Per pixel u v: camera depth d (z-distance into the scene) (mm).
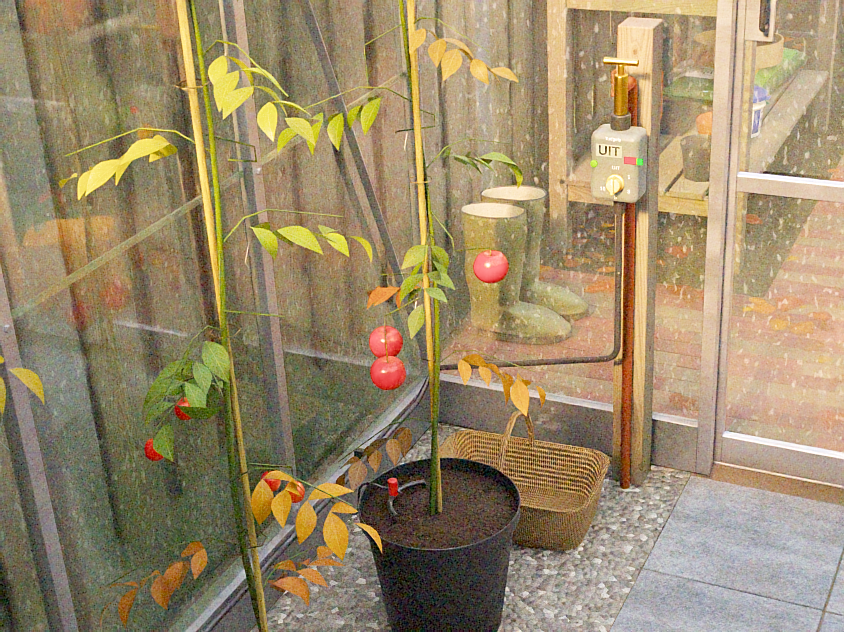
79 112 2127
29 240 2028
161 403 1563
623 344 2766
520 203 3528
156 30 2275
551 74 3866
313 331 2968
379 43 3018
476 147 3574
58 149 2095
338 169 2999
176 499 2565
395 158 3180
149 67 2273
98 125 2174
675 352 3475
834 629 2470
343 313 3056
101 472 2278
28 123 1988
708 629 2487
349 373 3143
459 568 2343
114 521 2430
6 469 2097
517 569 2685
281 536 2622
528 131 3957
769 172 4626
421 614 2411
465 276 3699
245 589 2444
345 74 2897
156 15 2269
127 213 2329
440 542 2359
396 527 2407
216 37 2438
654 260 2733
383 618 2569
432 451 2367
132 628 2434
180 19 1514
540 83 3988
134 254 2365
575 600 2587
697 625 2499
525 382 2318
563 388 3337
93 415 2328
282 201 2736
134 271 2372
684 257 4018
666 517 2818
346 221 3024
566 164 3973
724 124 2591
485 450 2938
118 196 2300
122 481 2380
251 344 2710
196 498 2621
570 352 3507
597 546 2740
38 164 2021
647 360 2804
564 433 3072
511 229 3427
